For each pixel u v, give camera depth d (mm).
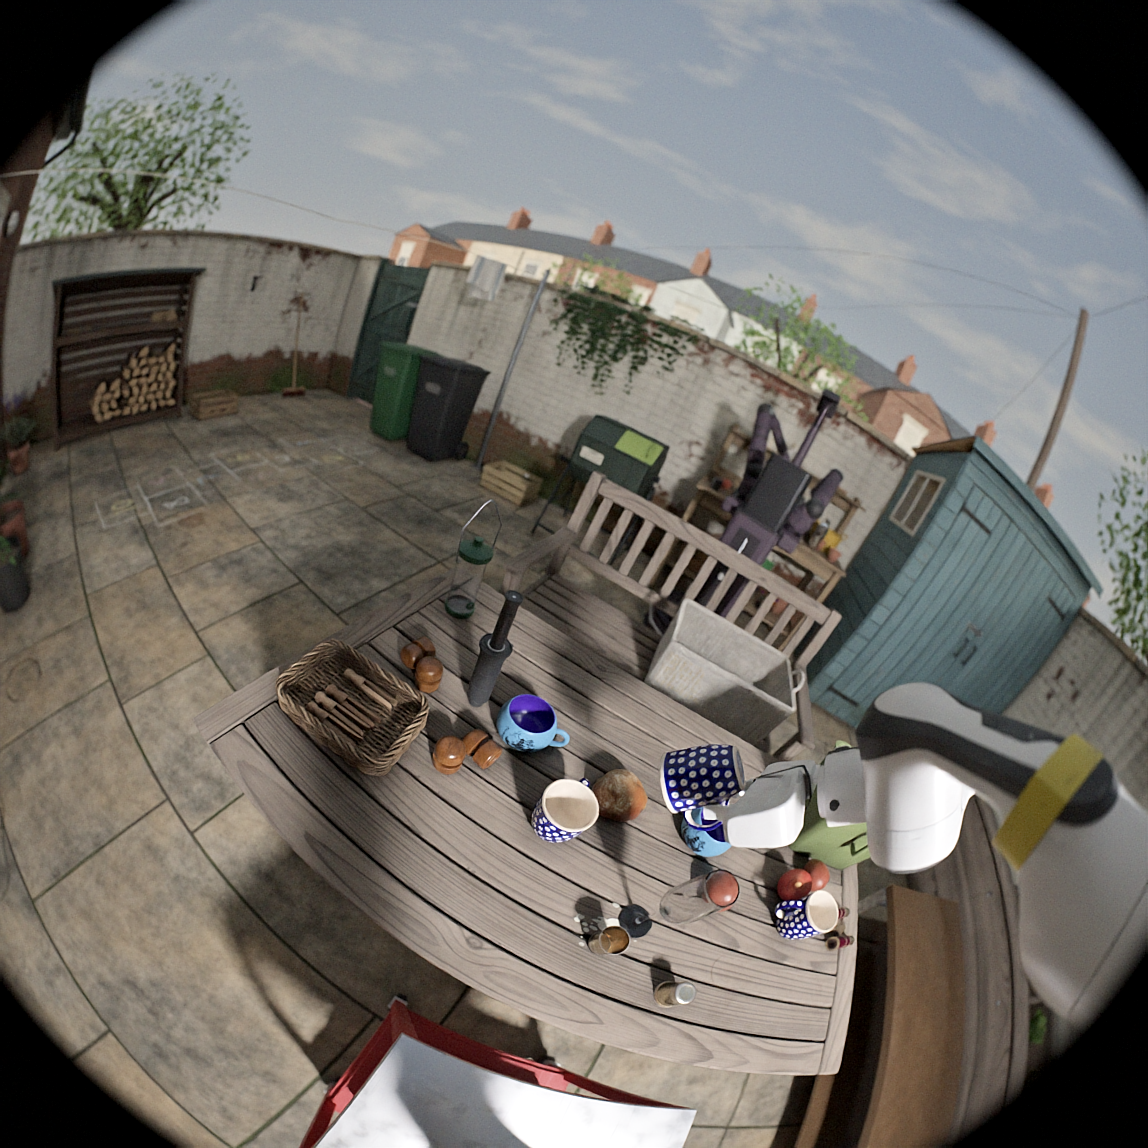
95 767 567
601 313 2832
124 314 1535
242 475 2212
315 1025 402
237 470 2234
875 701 267
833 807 303
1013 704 1621
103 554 1146
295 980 492
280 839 820
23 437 873
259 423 2963
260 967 470
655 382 2945
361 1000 530
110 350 1600
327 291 3547
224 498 1949
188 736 891
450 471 3474
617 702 864
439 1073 196
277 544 1849
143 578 1221
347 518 2302
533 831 550
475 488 3352
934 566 1779
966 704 189
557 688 838
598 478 1648
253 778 424
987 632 1672
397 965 664
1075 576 1177
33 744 402
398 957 686
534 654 900
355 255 3475
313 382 4243
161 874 500
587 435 2609
